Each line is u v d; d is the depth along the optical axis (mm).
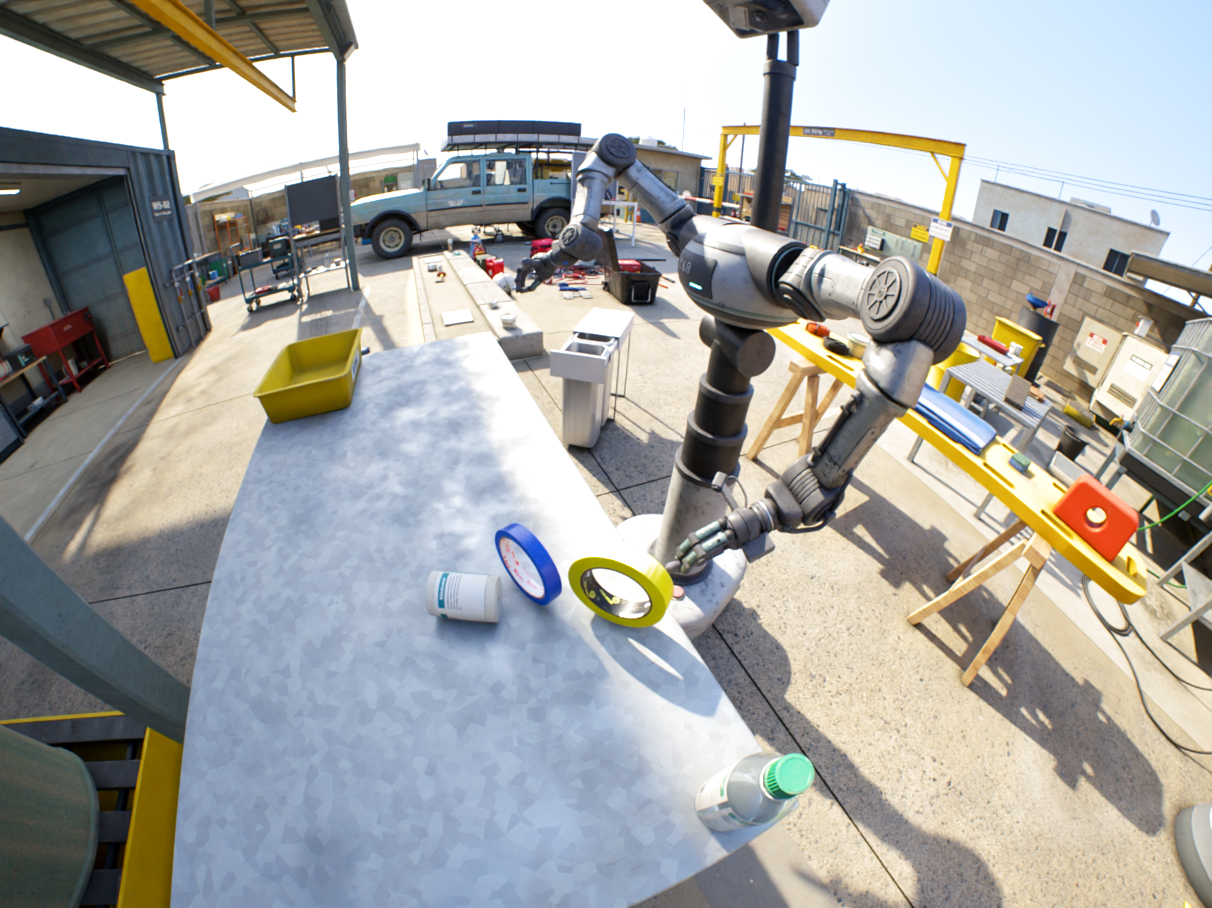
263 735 276
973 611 1128
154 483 1532
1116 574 485
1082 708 657
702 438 823
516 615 448
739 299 590
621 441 2026
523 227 8435
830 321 4223
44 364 2215
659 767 307
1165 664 617
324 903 164
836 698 961
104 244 2490
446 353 1025
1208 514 702
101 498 1363
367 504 575
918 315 253
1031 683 810
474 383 892
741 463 1917
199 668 311
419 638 410
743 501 1701
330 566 475
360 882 188
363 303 4039
